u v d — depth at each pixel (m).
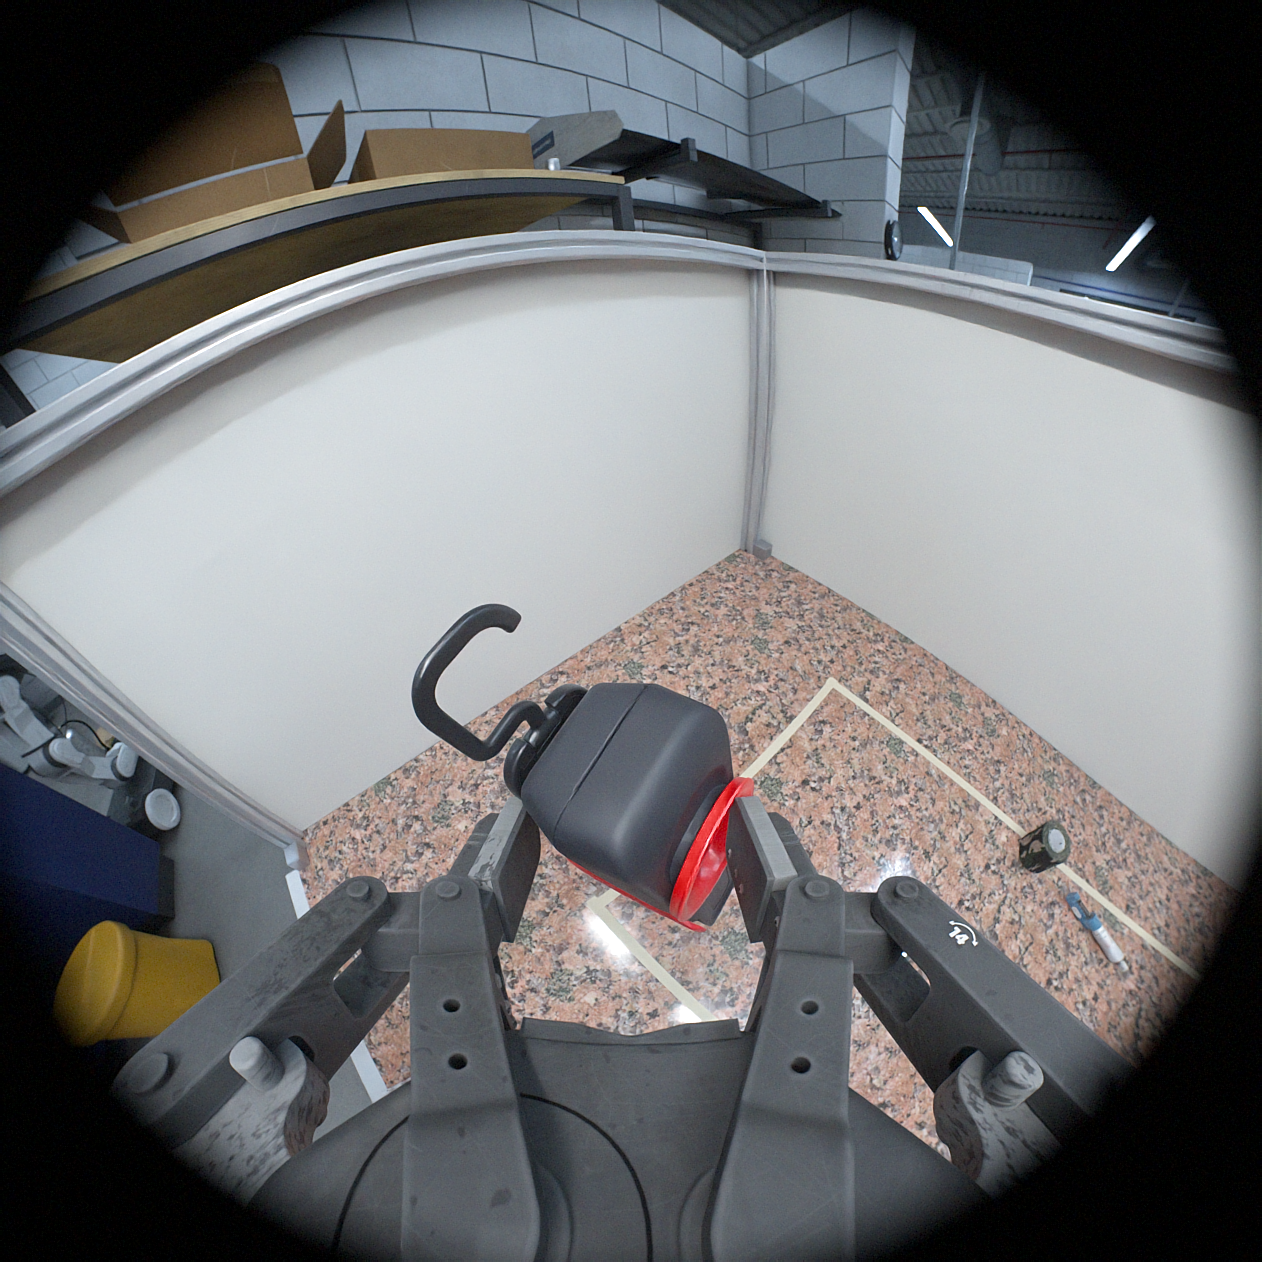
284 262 0.406
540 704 0.587
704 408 0.537
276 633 0.323
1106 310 0.135
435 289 0.251
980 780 0.399
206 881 0.927
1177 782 0.211
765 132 0.880
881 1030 0.229
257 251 0.314
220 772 0.323
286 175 0.278
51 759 0.631
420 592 0.421
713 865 0.128
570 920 0.376
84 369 1.119
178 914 0.801
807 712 0.529
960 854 0.341
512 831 0.090
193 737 0.284
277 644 0.328
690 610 0.691
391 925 0.058
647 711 0.095
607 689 0.103
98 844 0.630
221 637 0.278
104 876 0.592
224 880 0.946
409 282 0.217
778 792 0.457
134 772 1.094
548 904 0.391
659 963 0.334
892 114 0.550
